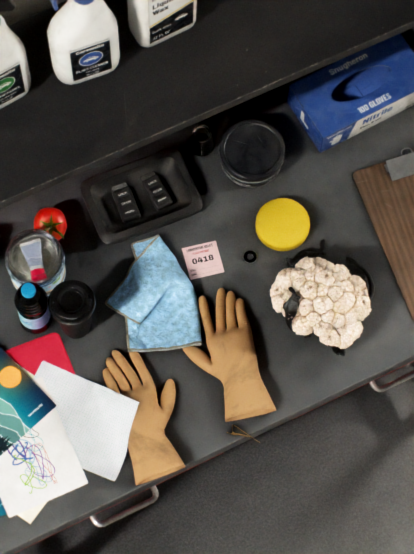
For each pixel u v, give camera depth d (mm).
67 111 2220
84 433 2653
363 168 2842
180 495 3510
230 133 2807
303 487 3520
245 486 3519
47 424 2658
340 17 2281
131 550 3464
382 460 3546
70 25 2100
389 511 3504
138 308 2713
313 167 2841
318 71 2837
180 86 2237
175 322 2720
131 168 2802
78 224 2793
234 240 2787
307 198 2818
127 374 2676
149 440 2612
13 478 2623
